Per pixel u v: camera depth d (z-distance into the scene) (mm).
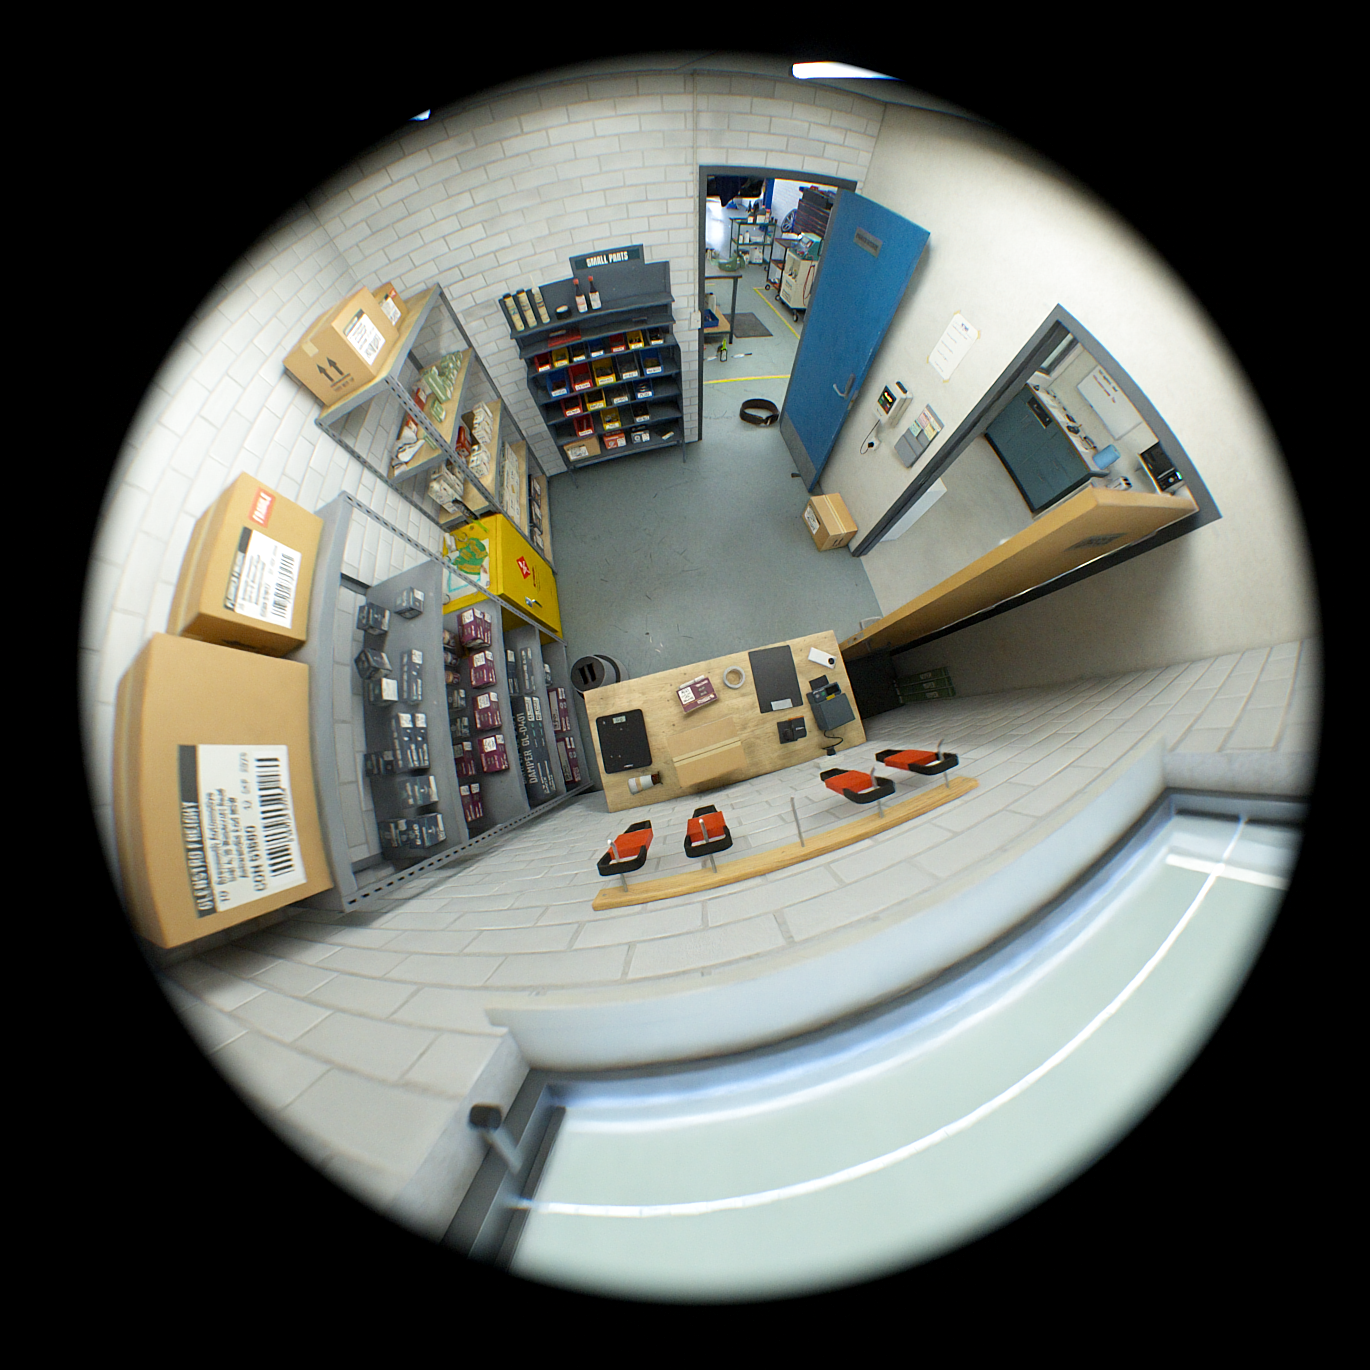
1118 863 248
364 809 825
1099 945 182
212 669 279
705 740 1251
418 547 926
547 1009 246
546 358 1632
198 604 265
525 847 1037
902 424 1537
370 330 620
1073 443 1933
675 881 548
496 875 769
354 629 941
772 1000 252
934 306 942
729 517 2640
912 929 264
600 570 2542
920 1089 153
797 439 2558
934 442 1376
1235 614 337
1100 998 133
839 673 1486
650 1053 238
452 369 1230
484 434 1595
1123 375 426
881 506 2021
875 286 1056
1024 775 502
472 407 1774
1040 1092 96
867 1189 86
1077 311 440
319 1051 136
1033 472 2530
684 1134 166
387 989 272
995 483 2838
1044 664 1131
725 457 2769
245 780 311
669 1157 143
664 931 416
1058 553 612
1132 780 287
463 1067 174
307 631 523
